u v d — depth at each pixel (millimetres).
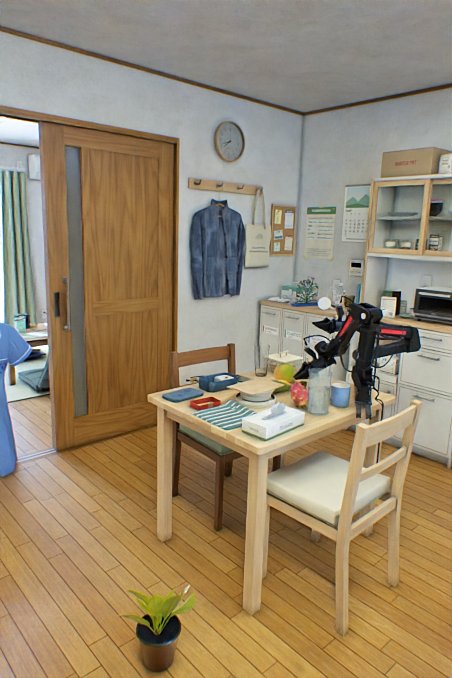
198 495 2695
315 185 4093
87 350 3175
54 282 2951
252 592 1839
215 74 3169
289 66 2974
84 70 2835
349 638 1768
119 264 3225
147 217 3303
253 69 3049
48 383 4162
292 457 3190
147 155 3218
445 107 3251
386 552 2258
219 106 3514
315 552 2241
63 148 2848
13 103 2616
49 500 2598
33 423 3607
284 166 4056
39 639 1721
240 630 1788
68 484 2766
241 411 1982
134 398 3488
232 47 2698
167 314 3547
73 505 2558
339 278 4023
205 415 1932
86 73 2845
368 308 2016
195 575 2066
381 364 3394
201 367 3832
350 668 1645
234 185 3713
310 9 2215
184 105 3320
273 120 3885
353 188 3826
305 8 2206
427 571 2137
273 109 3865
